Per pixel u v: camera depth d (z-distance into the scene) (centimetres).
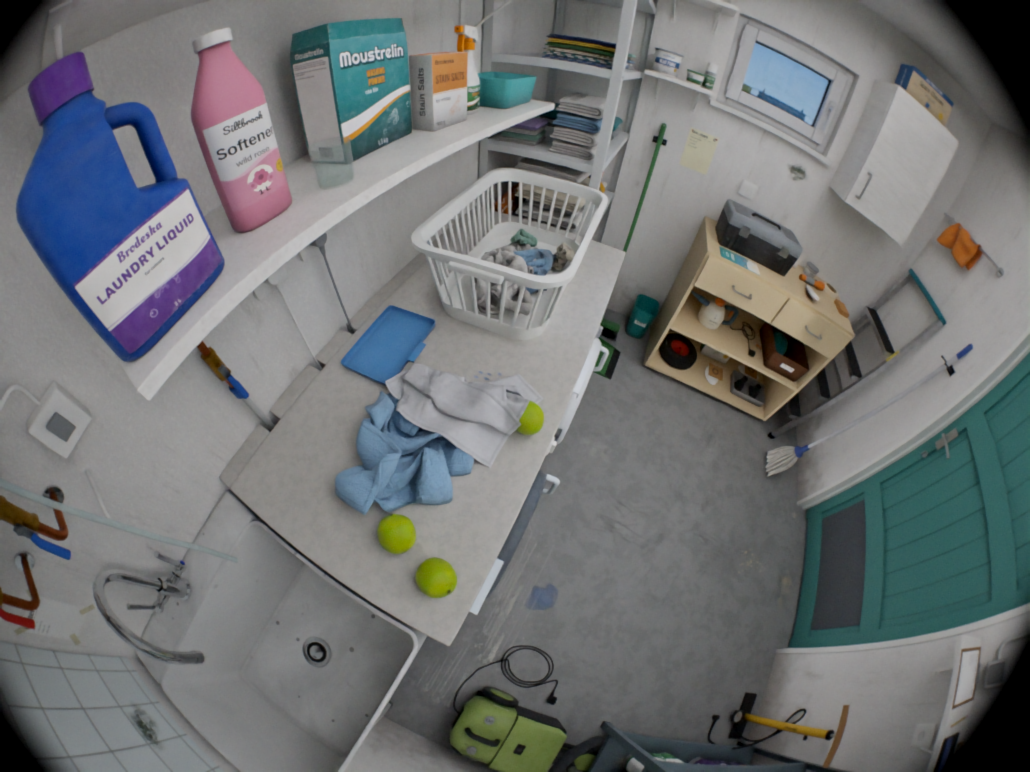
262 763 32.8
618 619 121.1
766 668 97.7
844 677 55.2
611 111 78.6
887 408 97.3
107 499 33.5
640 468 162.2
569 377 79.8
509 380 77.5
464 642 115.4
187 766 19.6
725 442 171.1
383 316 87.8
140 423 39.3
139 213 17.0
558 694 102.6
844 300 128.1
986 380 37.9
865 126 61.0
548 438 70.8
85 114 7.9
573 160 97.5
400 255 97.2
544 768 71.3
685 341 194.1
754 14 59.2
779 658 96.8
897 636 45.4
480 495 63.4
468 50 53.3
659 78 97.3
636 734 82.6
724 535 140.8
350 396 74.3
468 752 73.5
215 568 52.8
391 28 35.5
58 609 19.1
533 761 72.4
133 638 22.6
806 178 101.5
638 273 195.0
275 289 60.6
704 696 95.5
